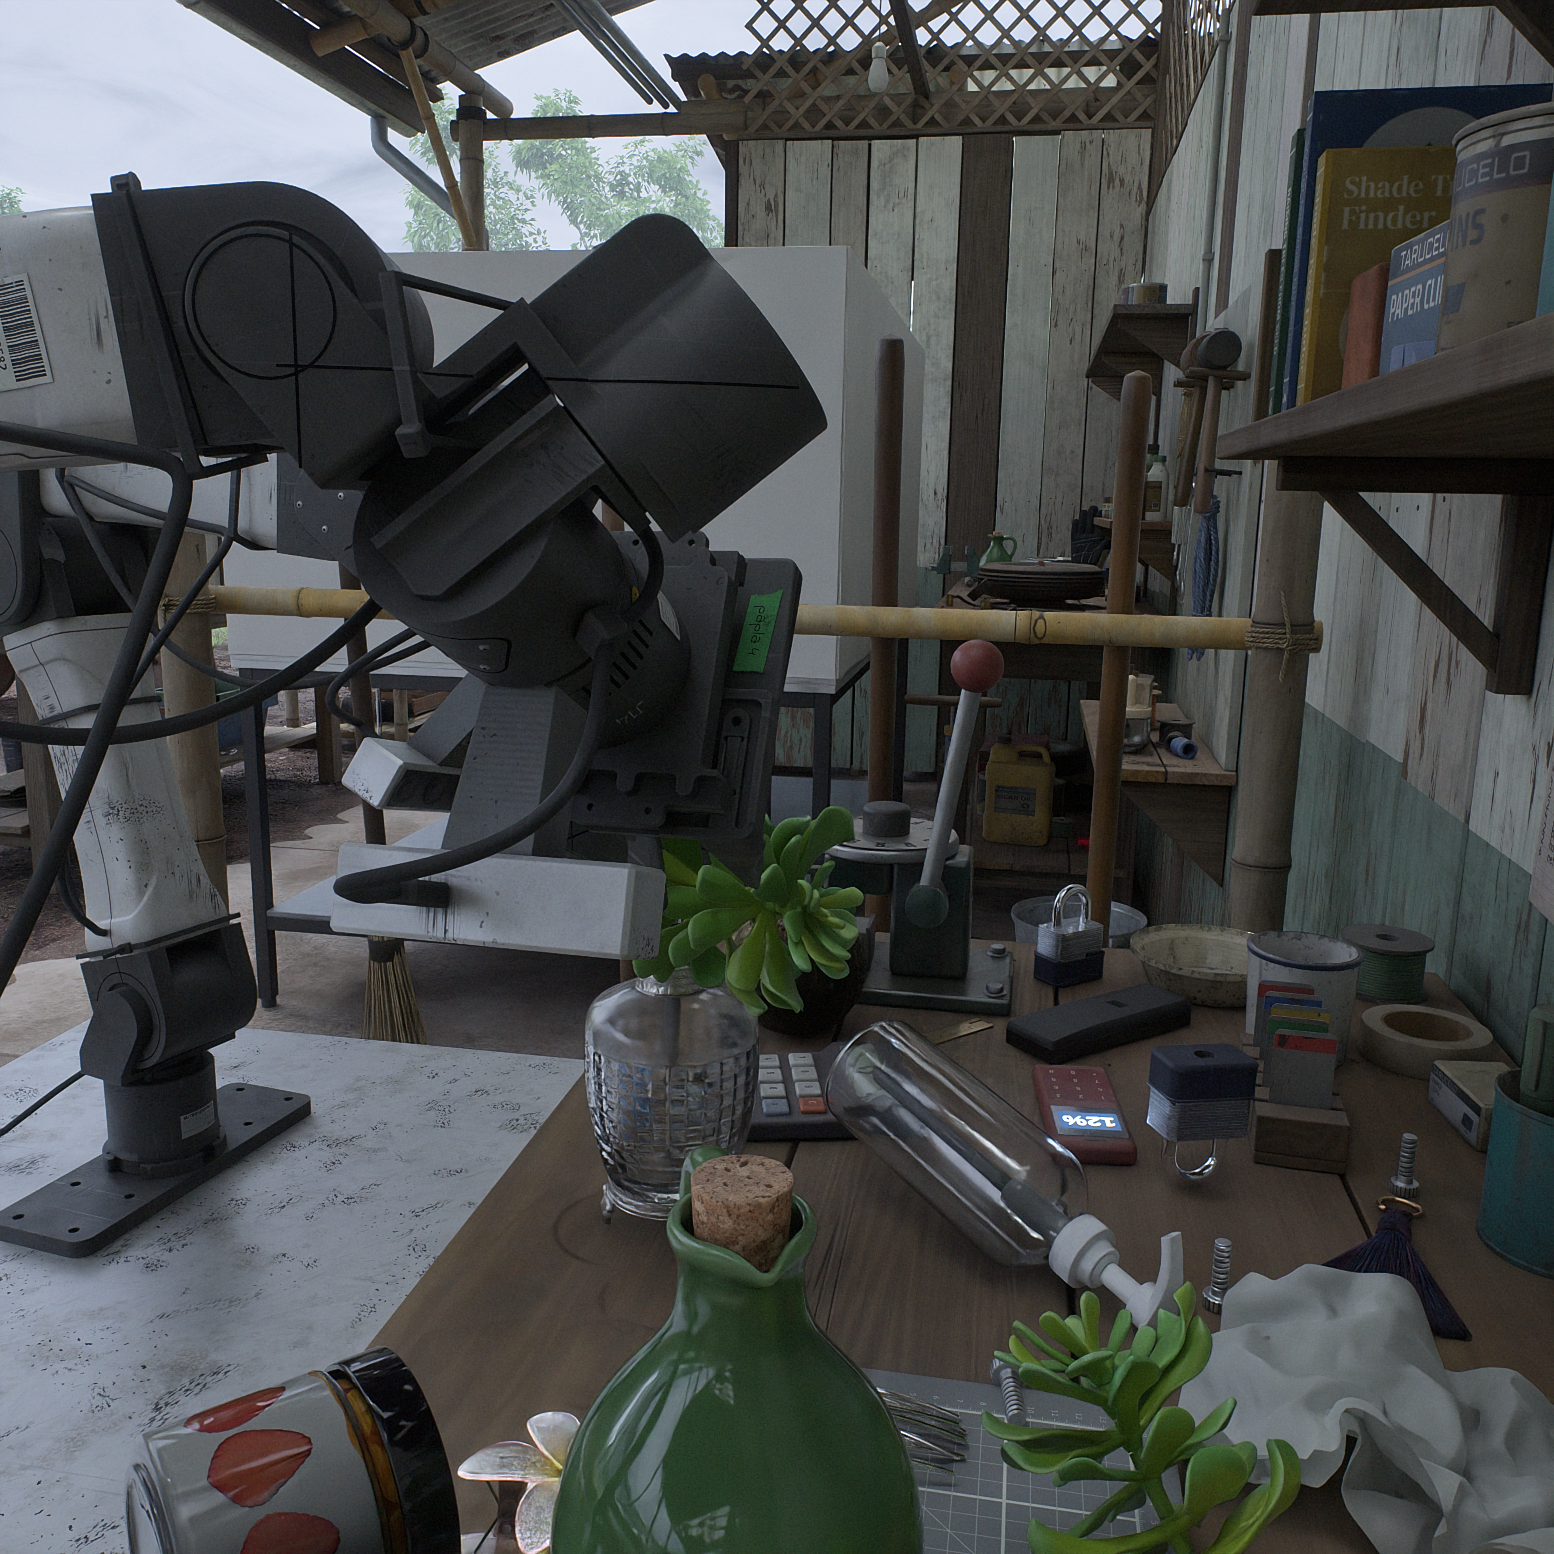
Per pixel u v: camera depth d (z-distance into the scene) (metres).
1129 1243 0.716
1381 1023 0.965
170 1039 0.774
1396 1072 0.939
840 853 1.037
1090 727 2.755
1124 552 1.571
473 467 0.333
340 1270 0.734
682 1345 0.377
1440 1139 0.841
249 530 0.679
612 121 5.394
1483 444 0.776
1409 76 1.441
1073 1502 0.523
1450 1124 0.862
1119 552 1.574
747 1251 0.371
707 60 5.361
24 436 0.308
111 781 0.772
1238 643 1.543
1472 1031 0.977
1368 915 1.423
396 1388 0.456
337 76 5.130
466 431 0.346
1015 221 5.109
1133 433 1.530
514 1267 0.683
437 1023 2.976
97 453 0.312
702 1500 0.357
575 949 0.355
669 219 0.337
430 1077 0.979
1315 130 0.956
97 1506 0.561
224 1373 0.647
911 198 5.160
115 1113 0.806
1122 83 4.990
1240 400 2.359
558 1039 2.901
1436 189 0.924
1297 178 1.017
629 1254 0.697
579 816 0.432
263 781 2.960
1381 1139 0.840
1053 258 5.130
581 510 0.356
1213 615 2.552
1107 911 1.709
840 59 5.213
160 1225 0.776
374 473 0.369
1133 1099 0.890
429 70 5.667
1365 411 0.609
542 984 3.225
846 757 5.622
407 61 4.862
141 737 0.343
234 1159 0.848
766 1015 0.954
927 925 0.998
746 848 0.440
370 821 1.860
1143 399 1.518
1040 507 5.311
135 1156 0.807
